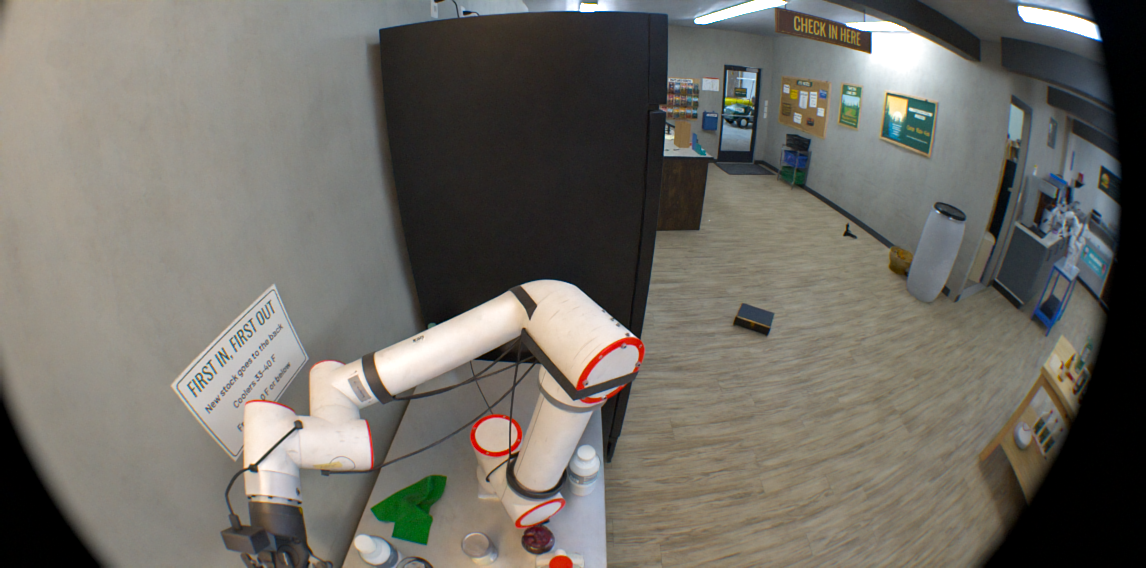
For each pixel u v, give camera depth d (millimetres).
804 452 1258
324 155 715
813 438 1321
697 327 2447
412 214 1011
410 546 510
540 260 1031
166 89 292
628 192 939
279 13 511
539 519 524
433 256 1056
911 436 976
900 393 1316
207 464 265
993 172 1390
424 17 1233
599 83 846
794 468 1188
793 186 5360
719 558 851
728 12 3776
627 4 4212
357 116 848
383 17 928
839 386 1602
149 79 257
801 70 4995
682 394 1872
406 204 1001
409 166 958
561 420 461
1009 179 1839
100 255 183
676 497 1229
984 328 1315
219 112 406
